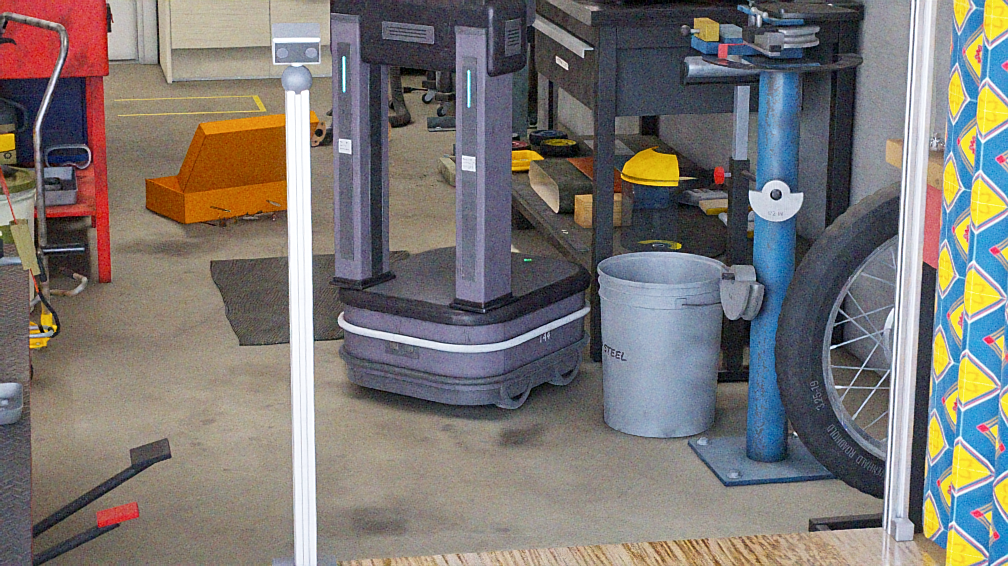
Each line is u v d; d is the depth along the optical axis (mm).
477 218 4965
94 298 6122
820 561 2109
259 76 9703
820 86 5782
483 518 4491
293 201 1954
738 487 4677
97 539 4365
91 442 4935
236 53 9658
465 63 4890
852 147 5575
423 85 9090
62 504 4554
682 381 4955
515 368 5141
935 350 2130
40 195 5234
